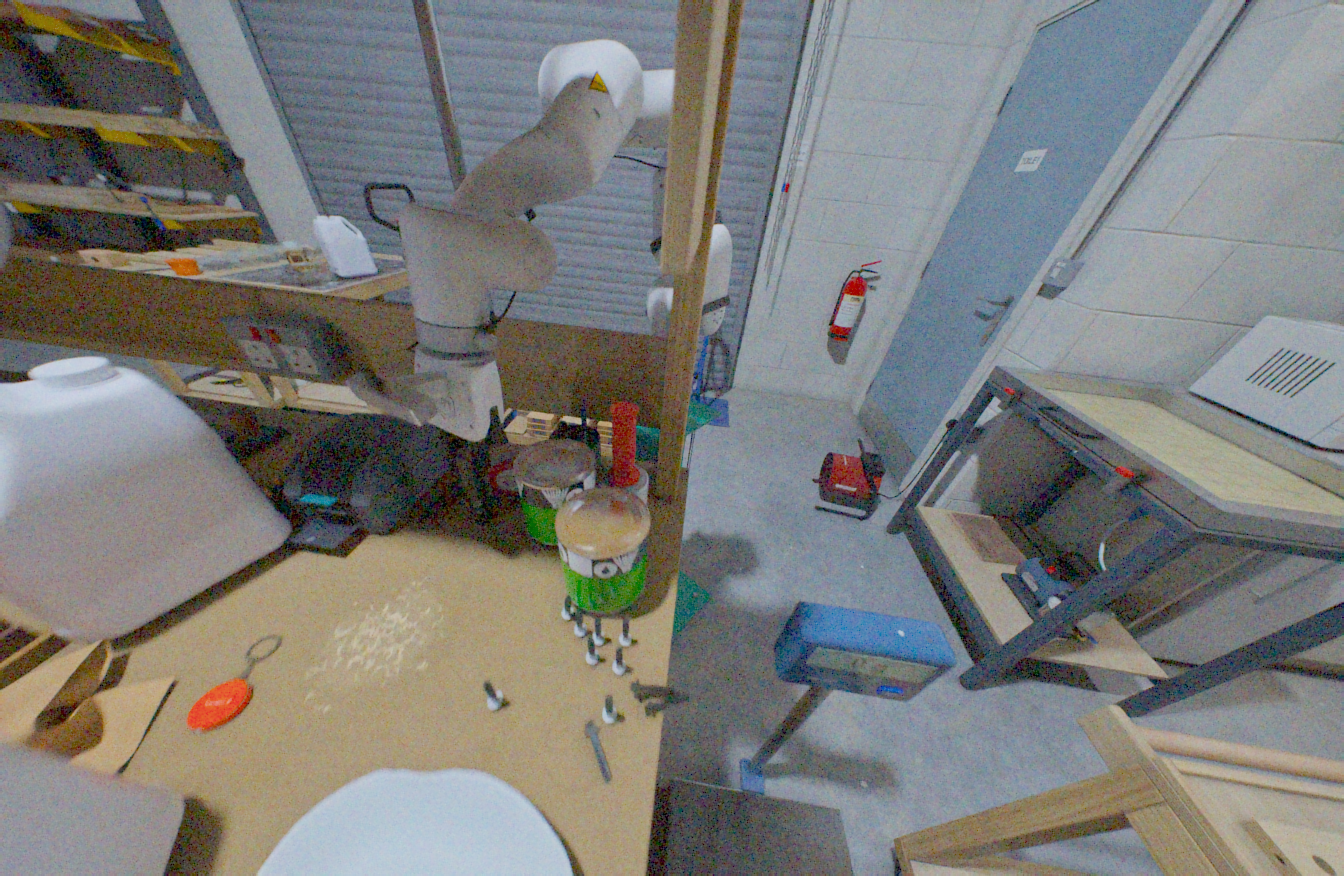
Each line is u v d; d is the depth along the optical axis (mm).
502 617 449
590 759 347
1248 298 1155
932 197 2169
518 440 2139
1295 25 864
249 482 448
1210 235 1078
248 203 2615
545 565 513
